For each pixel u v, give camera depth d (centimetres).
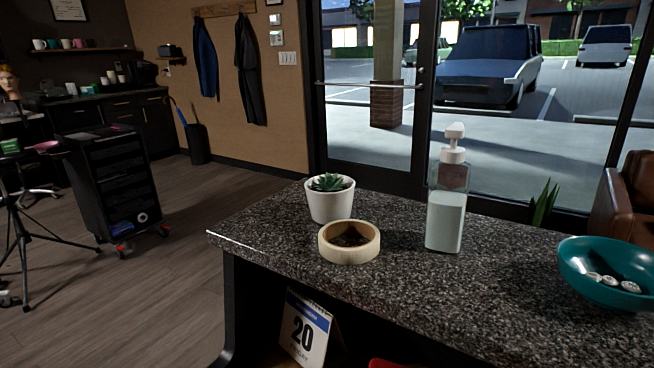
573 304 39.9
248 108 348.0
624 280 42.0
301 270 48.4
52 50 355.7
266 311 71.1
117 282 214.4
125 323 182.0
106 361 160.2
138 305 194.5
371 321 70.1
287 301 69.4
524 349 34.4
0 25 336.1
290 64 315.0
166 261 233.6
